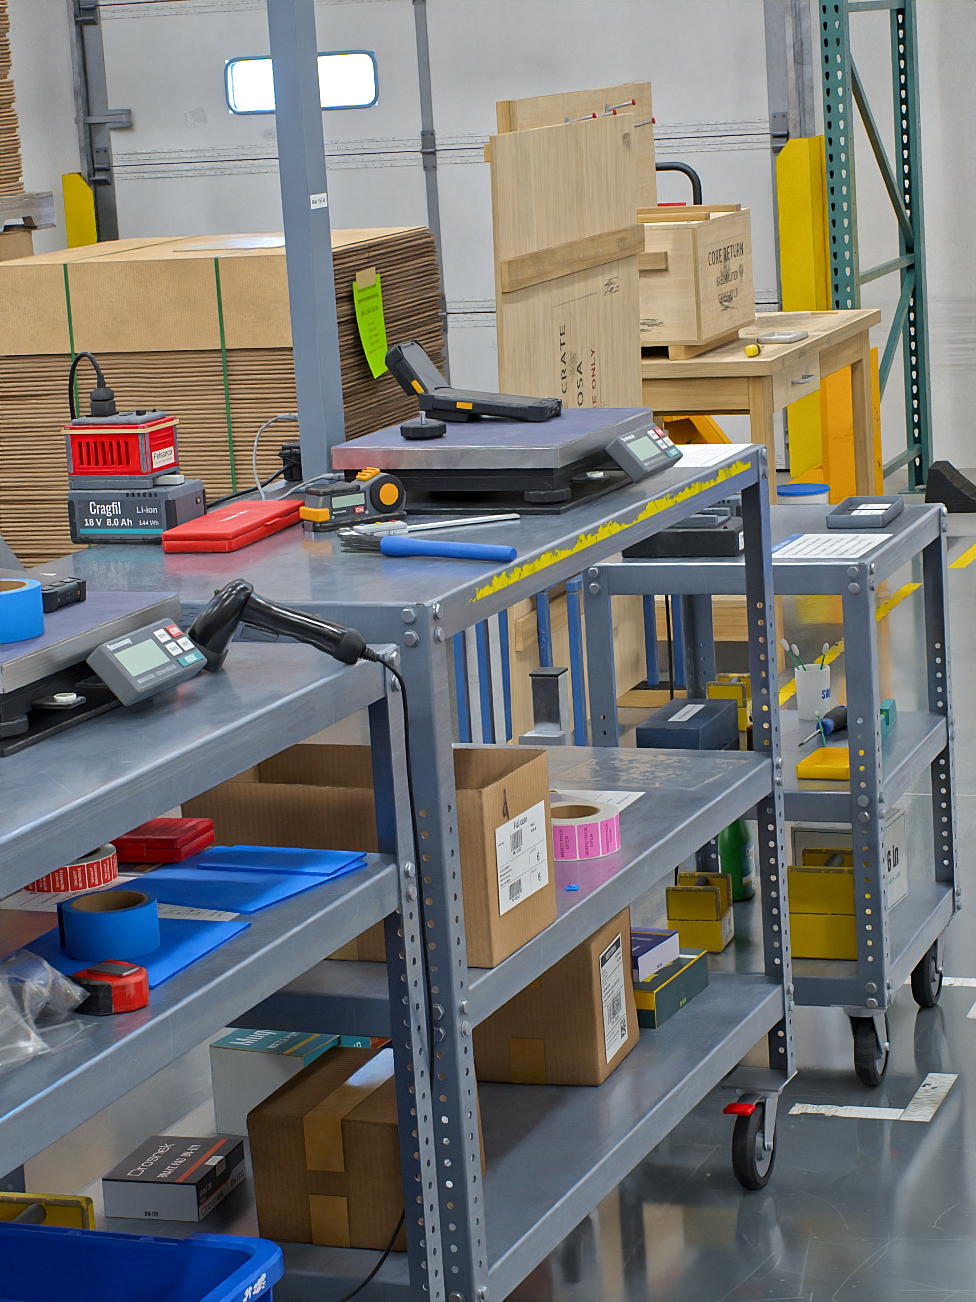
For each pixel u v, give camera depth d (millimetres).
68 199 12581
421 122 12155
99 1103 2861
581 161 7589
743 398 8251
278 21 4286
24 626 3120
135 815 2915
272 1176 3842
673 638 8074
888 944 5090
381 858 3475
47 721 3122
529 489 4136
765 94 11700
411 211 12239
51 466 9577
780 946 4774
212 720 3117
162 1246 3338
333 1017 3677
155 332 9367
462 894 3720
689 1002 4683
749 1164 4710
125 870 3492
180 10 12387
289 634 3344
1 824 2753
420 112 12148
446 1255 3680
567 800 4296
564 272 7435
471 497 4234
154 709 3186
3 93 10748
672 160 11863
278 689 3244
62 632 3151
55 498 9596
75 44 12503
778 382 8371
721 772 4605
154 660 3172
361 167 12267
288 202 4333
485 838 3696
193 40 12394
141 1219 3961
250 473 9373
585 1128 4183
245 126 12393
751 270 8723
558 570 3892
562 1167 4046
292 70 4292
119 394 9465
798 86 11653
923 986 5511
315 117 4339
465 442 4178
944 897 5508
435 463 4168
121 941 3135
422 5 12057
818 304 11711
